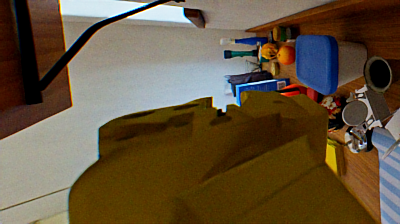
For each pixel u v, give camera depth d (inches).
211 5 15.15
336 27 17.66
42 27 9.40
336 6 12.64
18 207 26.90
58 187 29.28
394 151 11.29
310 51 12.71
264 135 2.30
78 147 30.50
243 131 2.10
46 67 9.48
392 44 12.25
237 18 23.94
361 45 13.78
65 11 22.51
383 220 13.33
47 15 9.73
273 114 2.37
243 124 2.10
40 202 28.18
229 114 1.98
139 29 34.99
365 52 13.89
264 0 13.17
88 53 30.84
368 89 10.88
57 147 29.06
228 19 25.12
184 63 40.11
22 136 26.90
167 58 38.06
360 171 15.76
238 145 2.08
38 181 27.98
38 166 27.93
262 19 24.93
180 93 39.82
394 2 10.72
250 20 26.23
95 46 31.33
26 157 27.19
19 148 26.77
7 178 26.21
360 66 13.45
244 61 49.29
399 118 9.02
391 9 12.16
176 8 30.01
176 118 2.03
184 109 2.19
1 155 25.82
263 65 45.04
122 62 33.61
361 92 11.26
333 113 14.51
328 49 10.44
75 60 29.94
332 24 18.22
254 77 34.52
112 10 25.18
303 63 13.82
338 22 17.33
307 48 13.09
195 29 41.27
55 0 10.29
